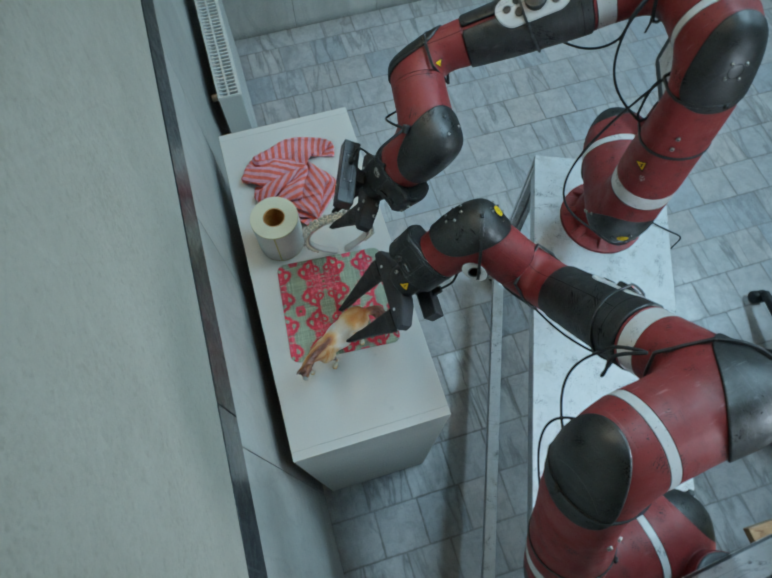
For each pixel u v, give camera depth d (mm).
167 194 784
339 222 1081
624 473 510
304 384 1138
